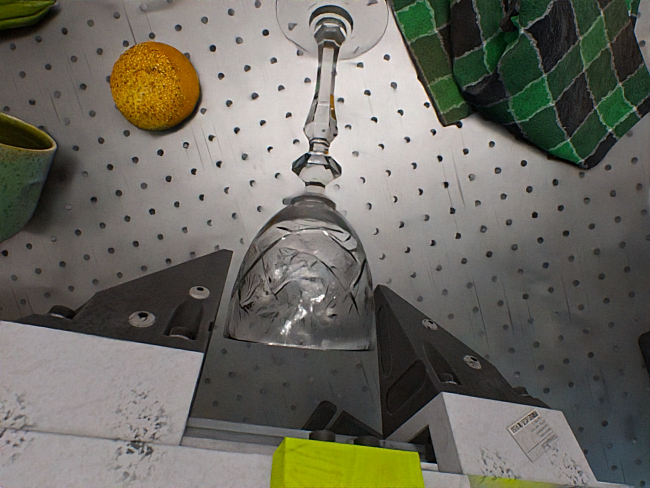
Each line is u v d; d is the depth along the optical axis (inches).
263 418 14.28
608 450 14.38
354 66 12.82
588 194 13.28
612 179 13.22
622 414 14.21
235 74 12.86
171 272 4.55
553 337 13.88
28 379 2.71
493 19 11.81
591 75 12.02
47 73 12.88
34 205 12.34
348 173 13.23
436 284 13.67
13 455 2.35
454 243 13.50
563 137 12.37
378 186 13.28
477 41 11.83
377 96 12.93
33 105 13.00
